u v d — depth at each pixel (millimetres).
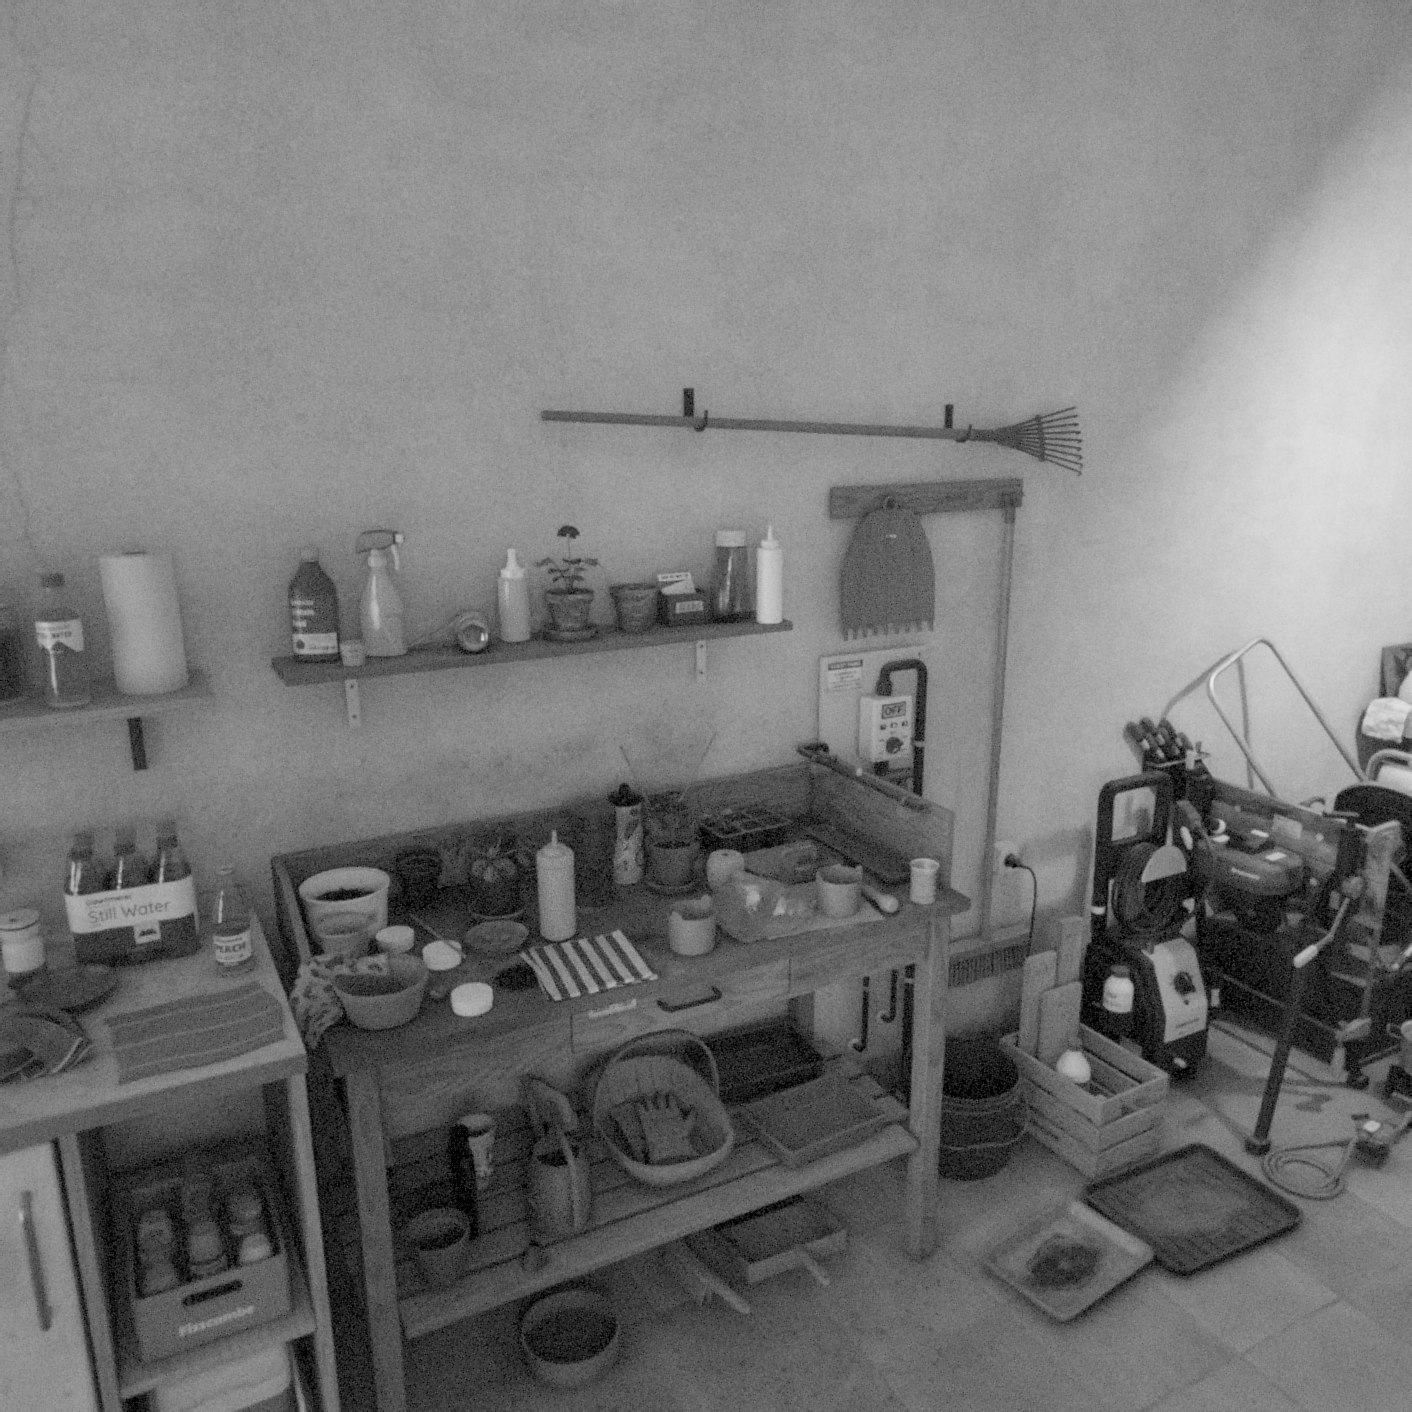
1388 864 2888
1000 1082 2930
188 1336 1787
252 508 2078
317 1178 2359
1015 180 2688
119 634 1892
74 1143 1602
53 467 1919
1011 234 2722
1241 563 3382
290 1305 1863
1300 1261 2518
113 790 2072
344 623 2201
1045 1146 2913
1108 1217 2633
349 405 2117
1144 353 3015
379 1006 1814
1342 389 3421
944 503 2782
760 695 2685
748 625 2428
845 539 2702
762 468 2555
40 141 1815
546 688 2424
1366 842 2856
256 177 1965
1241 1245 2525
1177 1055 3066
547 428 2304
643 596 2333
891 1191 2750
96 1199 1806
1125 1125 2783
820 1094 2585
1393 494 3650
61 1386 1662
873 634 2803
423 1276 2036
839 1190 2754
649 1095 2557
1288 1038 2902
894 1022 3123
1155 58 2774
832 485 2651
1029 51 2616
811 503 2635
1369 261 3326
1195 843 3005
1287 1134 2953
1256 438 3293
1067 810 3260
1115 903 3449
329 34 1969
